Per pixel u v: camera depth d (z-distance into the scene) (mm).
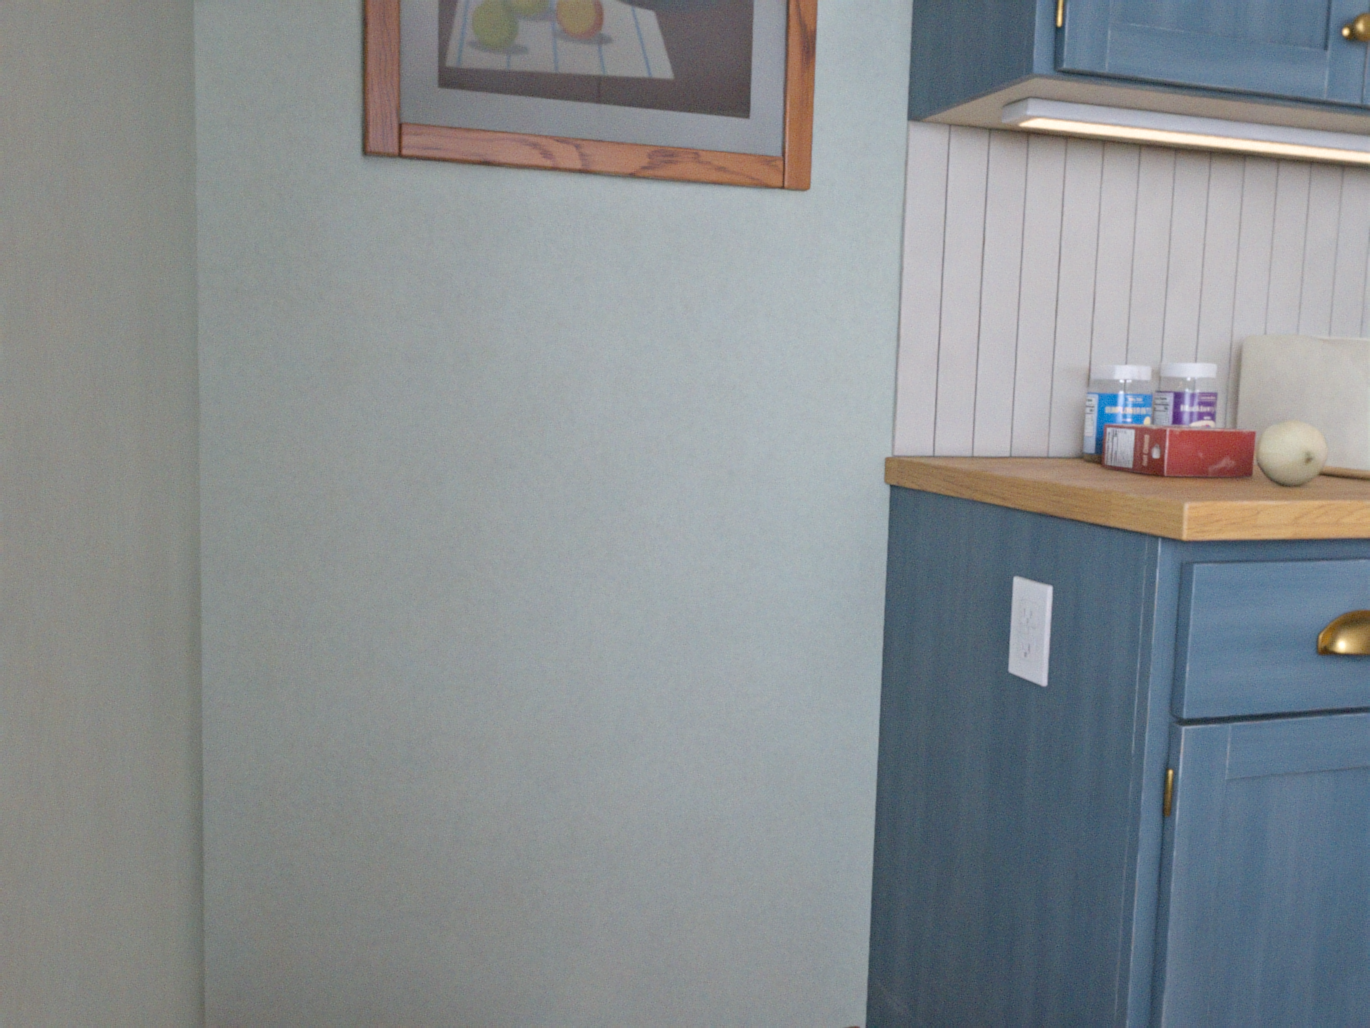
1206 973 1287
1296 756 1294
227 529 1493
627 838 1698
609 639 1660
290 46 1459
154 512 849
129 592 686
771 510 1714
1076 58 1426
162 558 915
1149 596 1250
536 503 1609
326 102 1477
